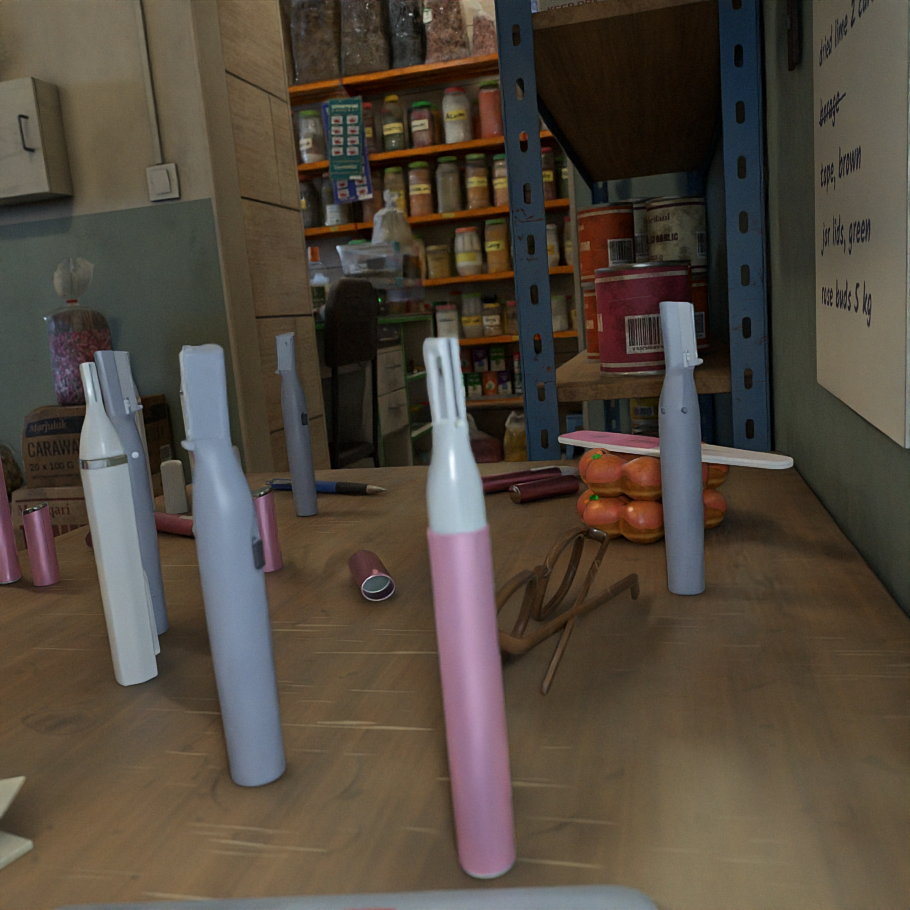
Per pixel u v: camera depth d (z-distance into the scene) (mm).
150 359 2290
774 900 199
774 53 707
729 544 482
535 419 873
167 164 2170
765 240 793
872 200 386
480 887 213
